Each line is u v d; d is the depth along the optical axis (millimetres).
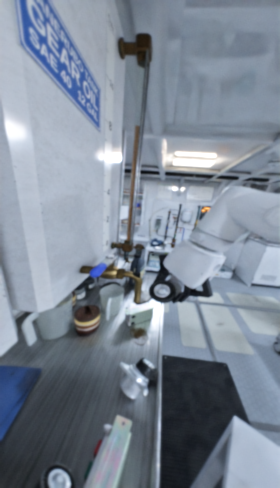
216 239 250
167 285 351
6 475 249
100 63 232
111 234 412
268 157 1123
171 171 1700
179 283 368
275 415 867
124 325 569
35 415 319
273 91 512
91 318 513
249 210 205
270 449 343
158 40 361
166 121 739
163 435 758
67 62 167
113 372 410
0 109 126
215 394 942
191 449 721
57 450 277
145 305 597
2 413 314
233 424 378
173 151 1153
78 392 362
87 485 218
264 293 2168
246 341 1344
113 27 251
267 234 190
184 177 2048
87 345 480
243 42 370
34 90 137
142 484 250
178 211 2460
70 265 239
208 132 801
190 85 514
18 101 129
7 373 384
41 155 155
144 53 281
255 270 2229
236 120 693
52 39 145
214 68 445
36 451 274
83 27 185
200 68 448
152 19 316
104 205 331
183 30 355
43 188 164
